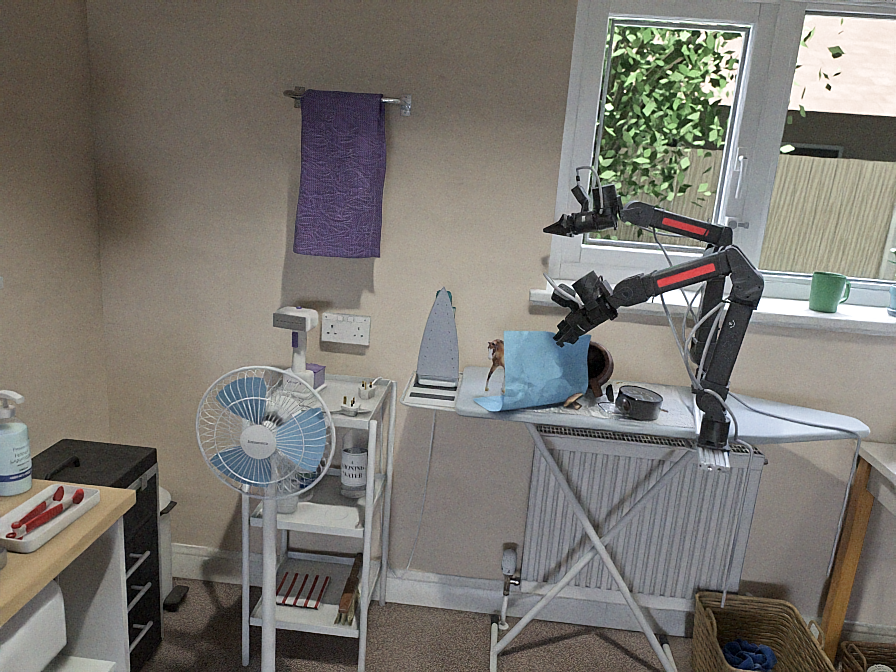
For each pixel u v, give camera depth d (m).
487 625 2.288
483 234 2.058
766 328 2.055
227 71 2.007
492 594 2.330
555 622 2.329
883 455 1.986
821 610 2.261
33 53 1.798
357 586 2.212
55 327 1.989
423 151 2.015
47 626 1.168
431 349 1.910
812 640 1.975
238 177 2.079
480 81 1.955
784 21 2.050
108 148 2.091
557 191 2.224
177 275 2.170
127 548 1.794
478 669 2.089
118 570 1.413
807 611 2.266
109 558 1.408
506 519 2.278
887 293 2.214
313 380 2.027
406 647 2.159
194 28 1.986
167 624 2.182
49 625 1.173
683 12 2.071
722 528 2.115
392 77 1.972
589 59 2.124
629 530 2.149
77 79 1.987
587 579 2.203
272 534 1.633
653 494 1.962
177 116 2.051
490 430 2.207
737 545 2.131
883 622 2.253
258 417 1.489
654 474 2.092
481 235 2.060
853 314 2.061
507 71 1.942
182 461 2.328
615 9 2.084
